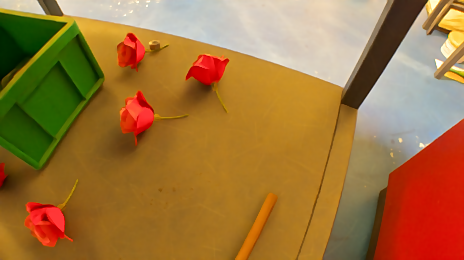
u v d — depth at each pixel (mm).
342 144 511
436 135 764
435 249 321
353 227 624
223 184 469
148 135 523
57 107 485
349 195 671
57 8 765
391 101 841
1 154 501
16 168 483
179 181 473
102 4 1208
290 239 416
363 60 446
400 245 423
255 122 536
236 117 543
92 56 523
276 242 414
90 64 541
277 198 426
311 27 1050
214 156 498
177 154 501
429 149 447
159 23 1073
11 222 419
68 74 472
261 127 530
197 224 432
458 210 306
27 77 371
